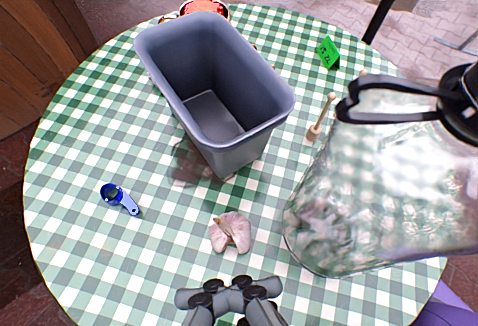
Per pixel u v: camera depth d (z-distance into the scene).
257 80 0.360
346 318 0.342
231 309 0.188
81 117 0.451
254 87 0.370
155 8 2.216
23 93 1.492
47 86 1.566
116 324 0.320
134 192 0.398
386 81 0.115
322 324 0.337
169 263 0.357
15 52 1.376
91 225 0.371
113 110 0.462
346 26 2.292
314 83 0.527
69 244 0.357
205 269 0.357
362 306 0.350
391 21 2.388
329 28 0.610
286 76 0.530
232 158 0.361
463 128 0.126
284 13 0.622
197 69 0.444
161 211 0.388
